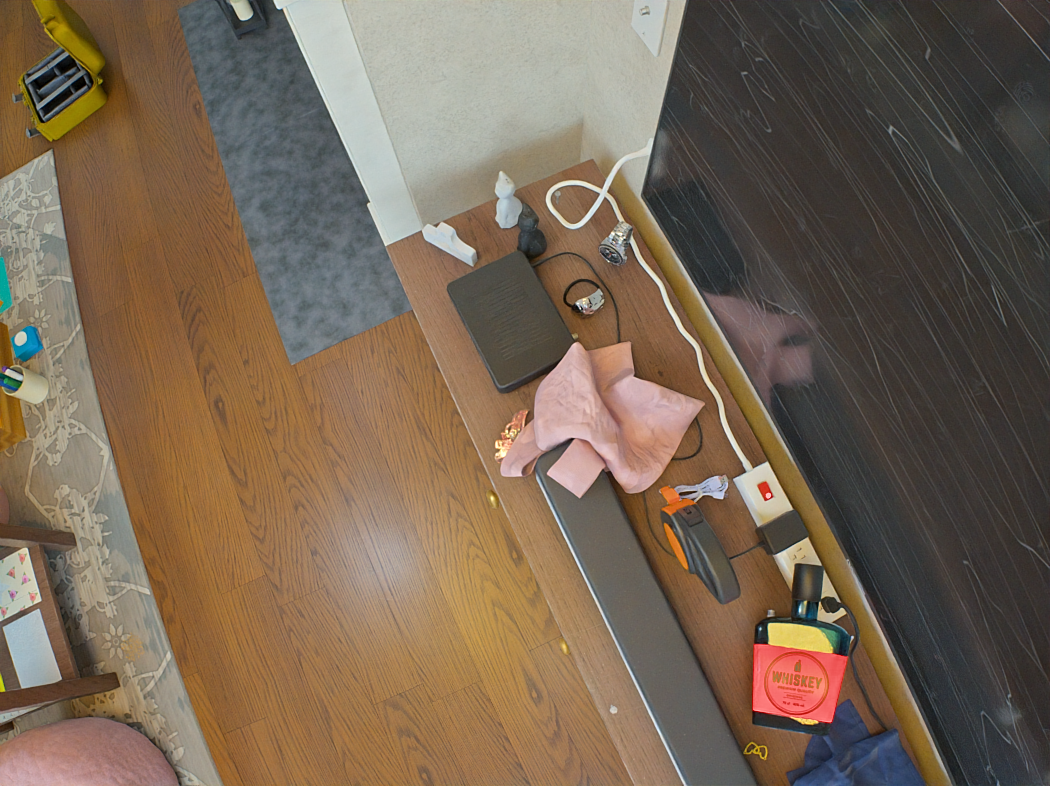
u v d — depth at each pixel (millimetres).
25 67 1982
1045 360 294
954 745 530
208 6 1980
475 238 1090
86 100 1833
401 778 1371
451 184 1222
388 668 1436
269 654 1452
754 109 450
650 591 877
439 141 1090
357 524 1523
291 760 1387
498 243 1086
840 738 860
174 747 1391
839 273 444
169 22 1979
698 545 819
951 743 535
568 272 1067
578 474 897
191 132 1842
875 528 542
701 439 985
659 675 848
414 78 928
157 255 1735
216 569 1507
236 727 1409
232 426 1597
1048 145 241
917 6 272
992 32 240
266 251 1714
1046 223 261
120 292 1711
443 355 1039
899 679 916
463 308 1017
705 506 962
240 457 1576
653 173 672
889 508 507
